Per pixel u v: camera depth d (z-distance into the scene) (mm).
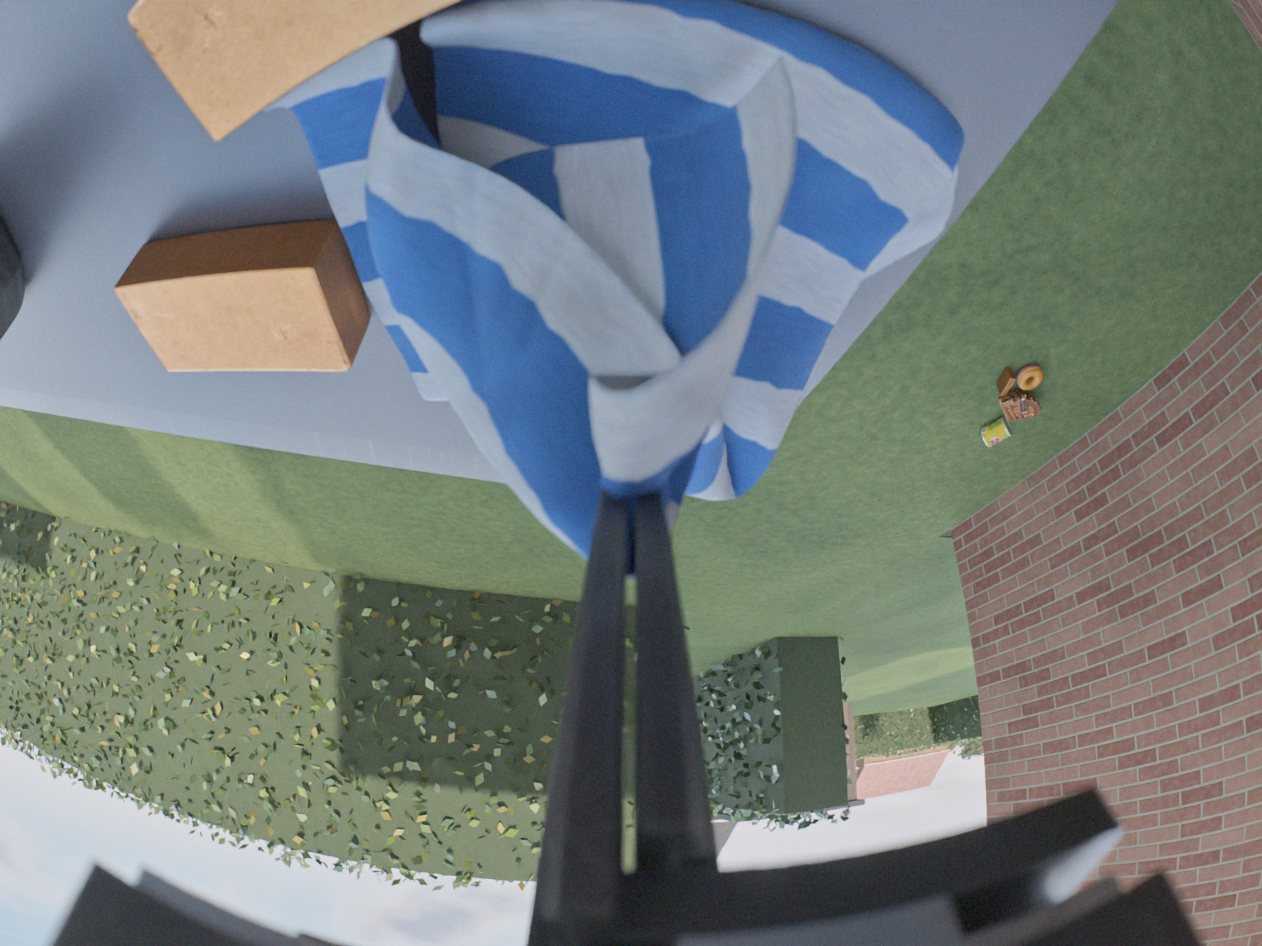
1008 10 85
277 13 74
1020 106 110
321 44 84
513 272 127
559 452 121
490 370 132
